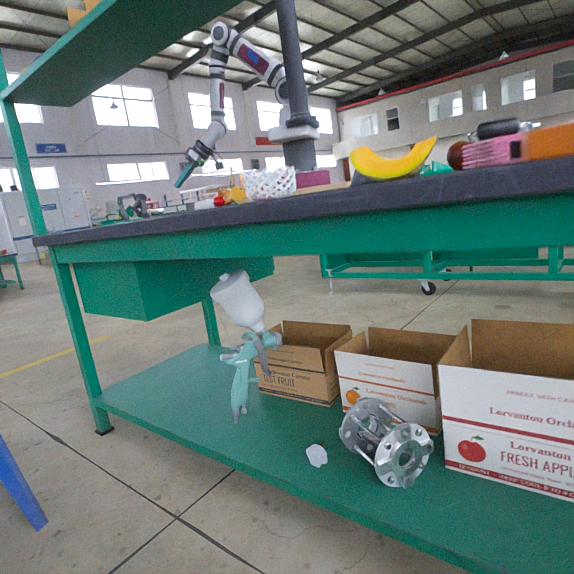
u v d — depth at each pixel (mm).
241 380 1284
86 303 1590
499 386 832
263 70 1219
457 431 918
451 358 1004
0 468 1124
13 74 16671
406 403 1118
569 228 510
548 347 1036
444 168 3374
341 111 35477
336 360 1235
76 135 18366
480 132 805
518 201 539
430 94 30590
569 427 773
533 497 832
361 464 1019
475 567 720
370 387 1183
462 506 839
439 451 1020
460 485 897
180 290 1430
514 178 497
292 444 1147
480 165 824
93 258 1346
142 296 1315
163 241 1070
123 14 949
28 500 1179
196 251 994
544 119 26568
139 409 1499
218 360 1864
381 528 839
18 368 2720
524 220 540
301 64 1103
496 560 710
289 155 1234
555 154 517
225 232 912
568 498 808
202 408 1435
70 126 18234
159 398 1565
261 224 839
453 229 601
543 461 820
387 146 32153
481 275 2668
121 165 20501
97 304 1530
